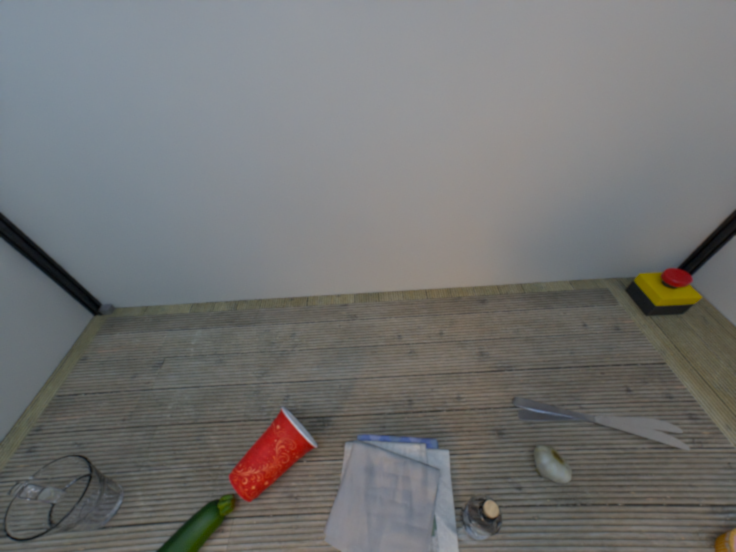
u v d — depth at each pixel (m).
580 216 0.582
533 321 0.641
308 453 0.501
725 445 0.479
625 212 0.579
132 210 0.549
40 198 0.529
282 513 0.450
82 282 0.673
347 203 0.550
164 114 0.439
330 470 0.483
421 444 0.476
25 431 0.557
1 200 0.531
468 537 0.421
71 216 0.555
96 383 0.608
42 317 0.618
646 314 0.633
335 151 0.483
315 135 0.464
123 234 0.585
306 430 0.523
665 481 0.452
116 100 0.426
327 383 0.579
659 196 0.556
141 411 0.565
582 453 0.479
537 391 0.545
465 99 0.434
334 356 0.615
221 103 0.430
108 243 0.600
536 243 0.627
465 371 0.578
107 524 0.458
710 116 0.464
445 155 0.491
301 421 0.535
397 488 0.447
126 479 0.494
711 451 0.475
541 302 0.672
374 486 0.450
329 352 0.622
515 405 0.525
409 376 0.578
